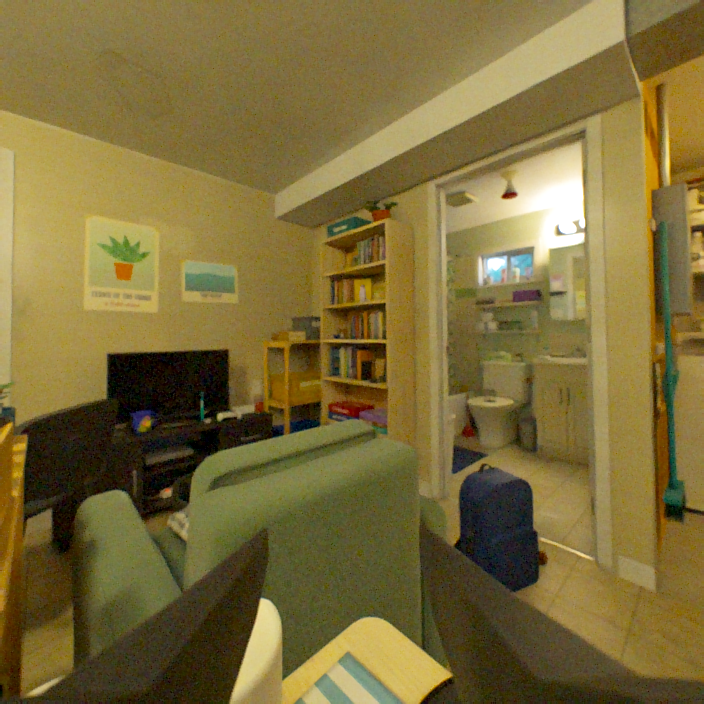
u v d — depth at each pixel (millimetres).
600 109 1542
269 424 2418
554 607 1310
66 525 1654
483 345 3750
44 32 1354
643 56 1282
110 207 2136
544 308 3298
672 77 1621
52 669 1082
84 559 766
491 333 3685
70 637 1197
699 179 2499
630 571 1446
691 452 1971
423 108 1797
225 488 633
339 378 2514
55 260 1951
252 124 1956
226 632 75
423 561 102
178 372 2216
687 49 1252
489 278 3692
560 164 2450
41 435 1116
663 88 1652
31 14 1278
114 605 593
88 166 2065
